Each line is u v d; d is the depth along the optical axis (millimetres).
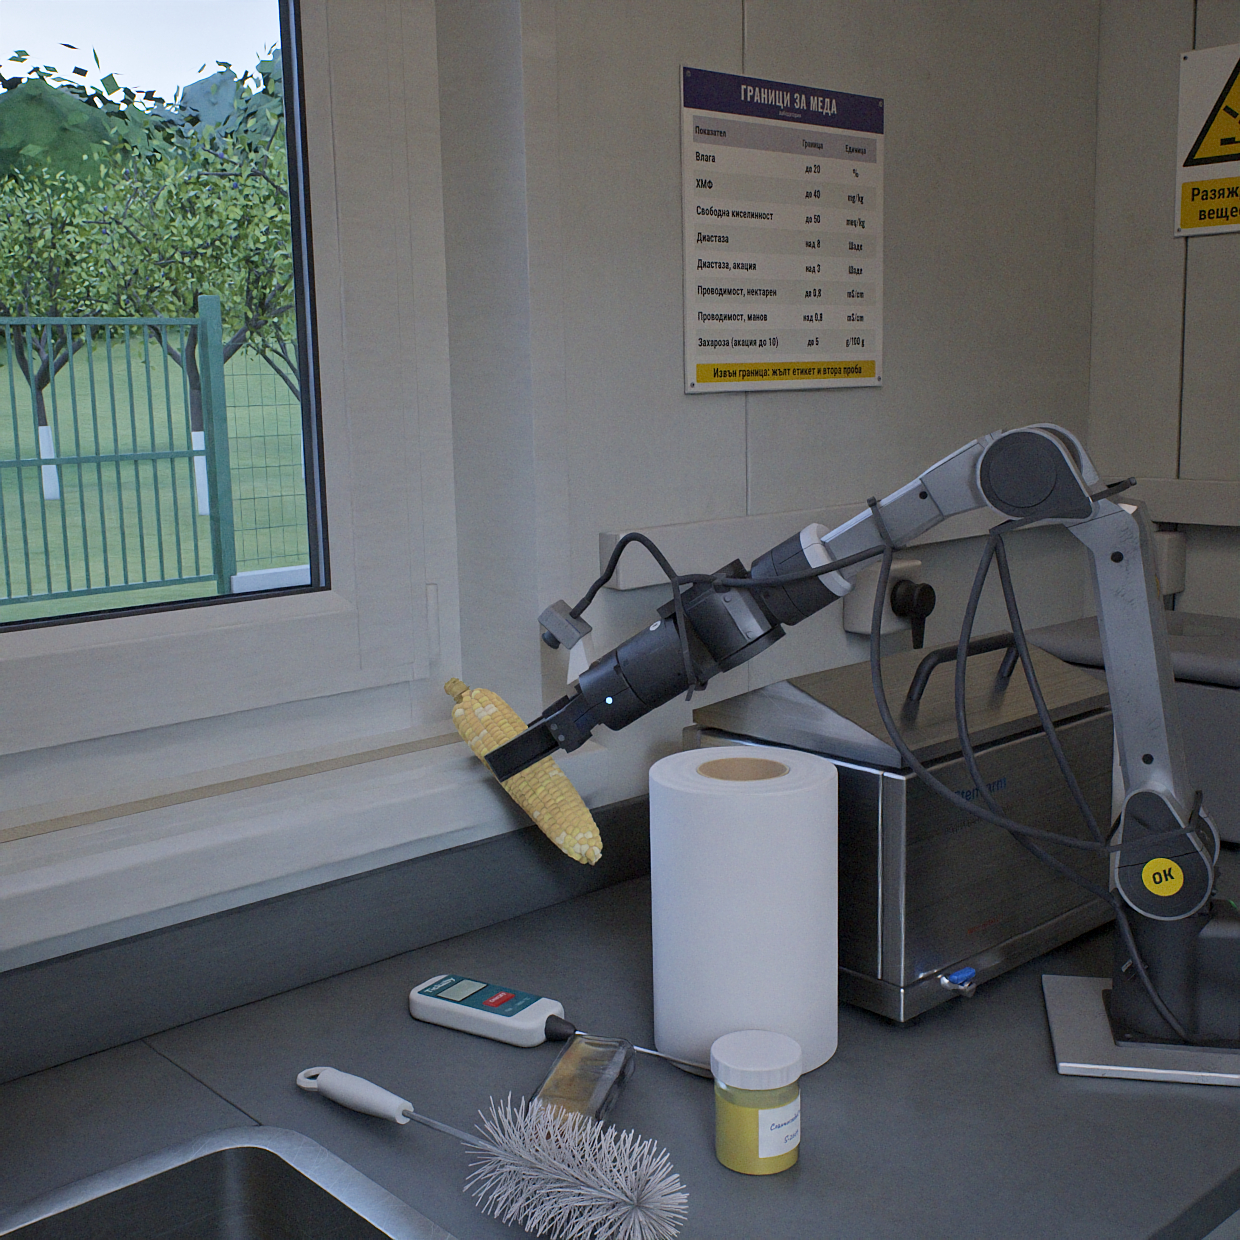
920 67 1611
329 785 1219
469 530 1394
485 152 1308
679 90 1382
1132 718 1025
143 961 1101
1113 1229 836
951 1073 1023
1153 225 1813
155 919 1120
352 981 1203
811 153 1505
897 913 1064
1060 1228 838
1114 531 1011
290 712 1312
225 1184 948
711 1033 1017
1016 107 1734
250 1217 955
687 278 1409
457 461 1394
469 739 1228
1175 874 1009
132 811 1158
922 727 1098
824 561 1097
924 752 1071
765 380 1495
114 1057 1077
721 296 1442
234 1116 987
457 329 1369
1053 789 1176
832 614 1608
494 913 1319
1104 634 1026
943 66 1637
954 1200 868
